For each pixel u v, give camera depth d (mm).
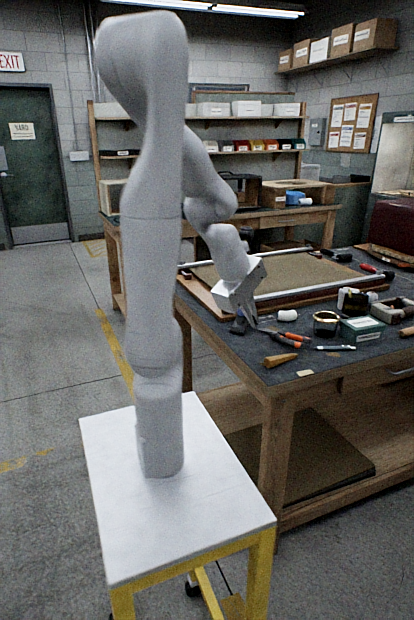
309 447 1736
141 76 469
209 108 3146
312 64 5175
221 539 652
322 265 1807
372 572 1434
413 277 1781
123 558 626
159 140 499
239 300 888
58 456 1981
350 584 1398
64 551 1527
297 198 3335
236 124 3421
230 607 1336
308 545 1530
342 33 4654
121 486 755
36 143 5392
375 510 1665
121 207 557
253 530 670
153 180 519
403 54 4348
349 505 1689
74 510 1693
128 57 462
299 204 3320
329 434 1808
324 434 1808
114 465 803
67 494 1770
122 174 3229
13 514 1681
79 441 2076
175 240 574
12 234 5729
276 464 1274
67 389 2505
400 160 4211
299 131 3646
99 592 1389
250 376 1134
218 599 1360
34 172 5522
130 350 636
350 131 5200
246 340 1274
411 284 1702
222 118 3203
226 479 765
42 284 4286
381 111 4723
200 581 1216
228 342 1264
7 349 2990
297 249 2011
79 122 5352
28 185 5558
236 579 1419
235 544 670
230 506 710
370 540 1544
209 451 834
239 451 1724
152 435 723
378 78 4686
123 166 3207
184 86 502
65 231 5994
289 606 1337
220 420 1969
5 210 5532
